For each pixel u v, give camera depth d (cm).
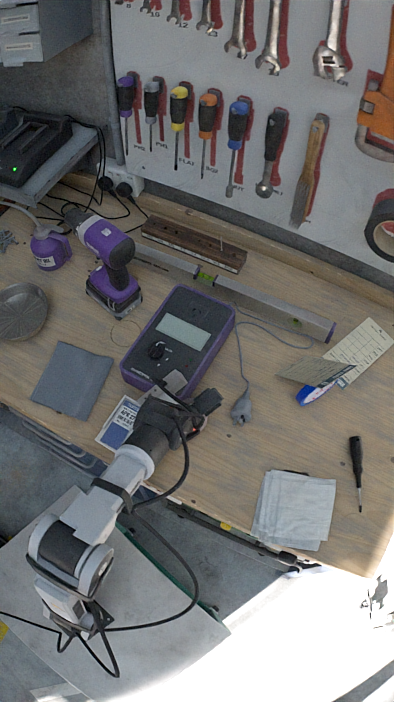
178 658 80.8
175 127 88.9
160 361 99.2
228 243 120.6
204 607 142.2
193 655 81.2
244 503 91.9
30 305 110.6
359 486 92.0
